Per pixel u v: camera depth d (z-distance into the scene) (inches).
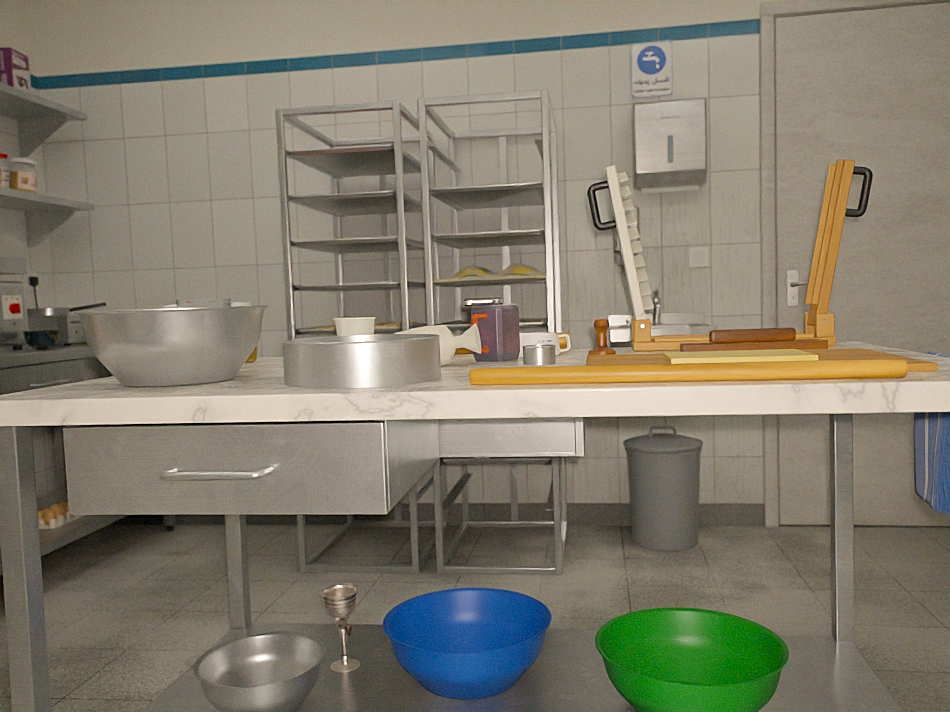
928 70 129.54
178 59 146.61
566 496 141.08
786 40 132.12
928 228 131.24
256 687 60.99
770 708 62.96
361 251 138.57
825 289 69.60
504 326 64.87
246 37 144.56
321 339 58.08
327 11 142.18
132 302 151.35
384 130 142.33
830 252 69.32
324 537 141.07
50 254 152.54
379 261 144.20
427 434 59.01
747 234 135.09
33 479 52.28
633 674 58.18
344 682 69.66
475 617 75.68
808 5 130.71
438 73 140.27
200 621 105.46
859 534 132.20
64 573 127.31
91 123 149.84
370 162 127.72
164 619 106.66
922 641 92.23
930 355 57.08
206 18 145.32
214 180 147.37
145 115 148.27
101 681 89.64
